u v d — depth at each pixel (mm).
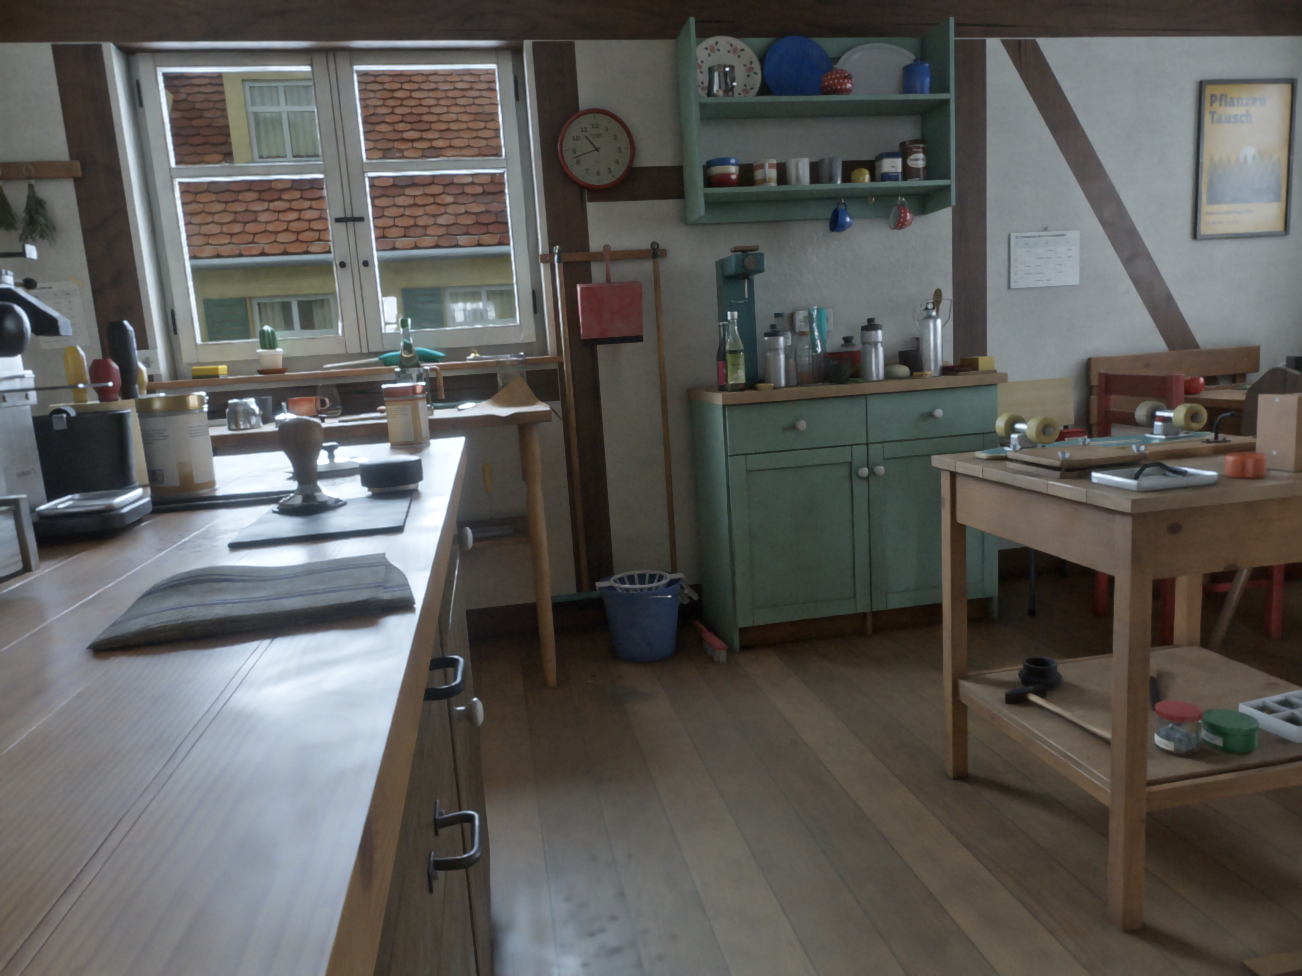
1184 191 3576
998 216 3447
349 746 333
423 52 3072
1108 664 2059
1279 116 3594
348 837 268
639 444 3322
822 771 2160
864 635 3115
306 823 278
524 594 3327
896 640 3043
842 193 3199
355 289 3147
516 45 3079
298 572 592
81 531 794
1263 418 1563
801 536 2996
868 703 2540
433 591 612
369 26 2942
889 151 3329
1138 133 3502
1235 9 3497
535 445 2688
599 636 3293
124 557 719
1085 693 1907
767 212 3261
